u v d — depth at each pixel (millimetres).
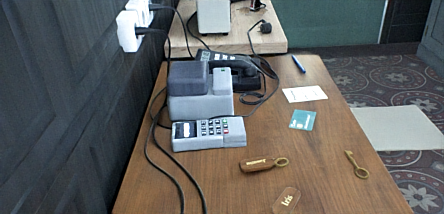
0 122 424
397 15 3220
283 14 3187
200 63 936
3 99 431
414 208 1690
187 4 1752
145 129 895
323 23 3235
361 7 3176
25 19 485
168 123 914
